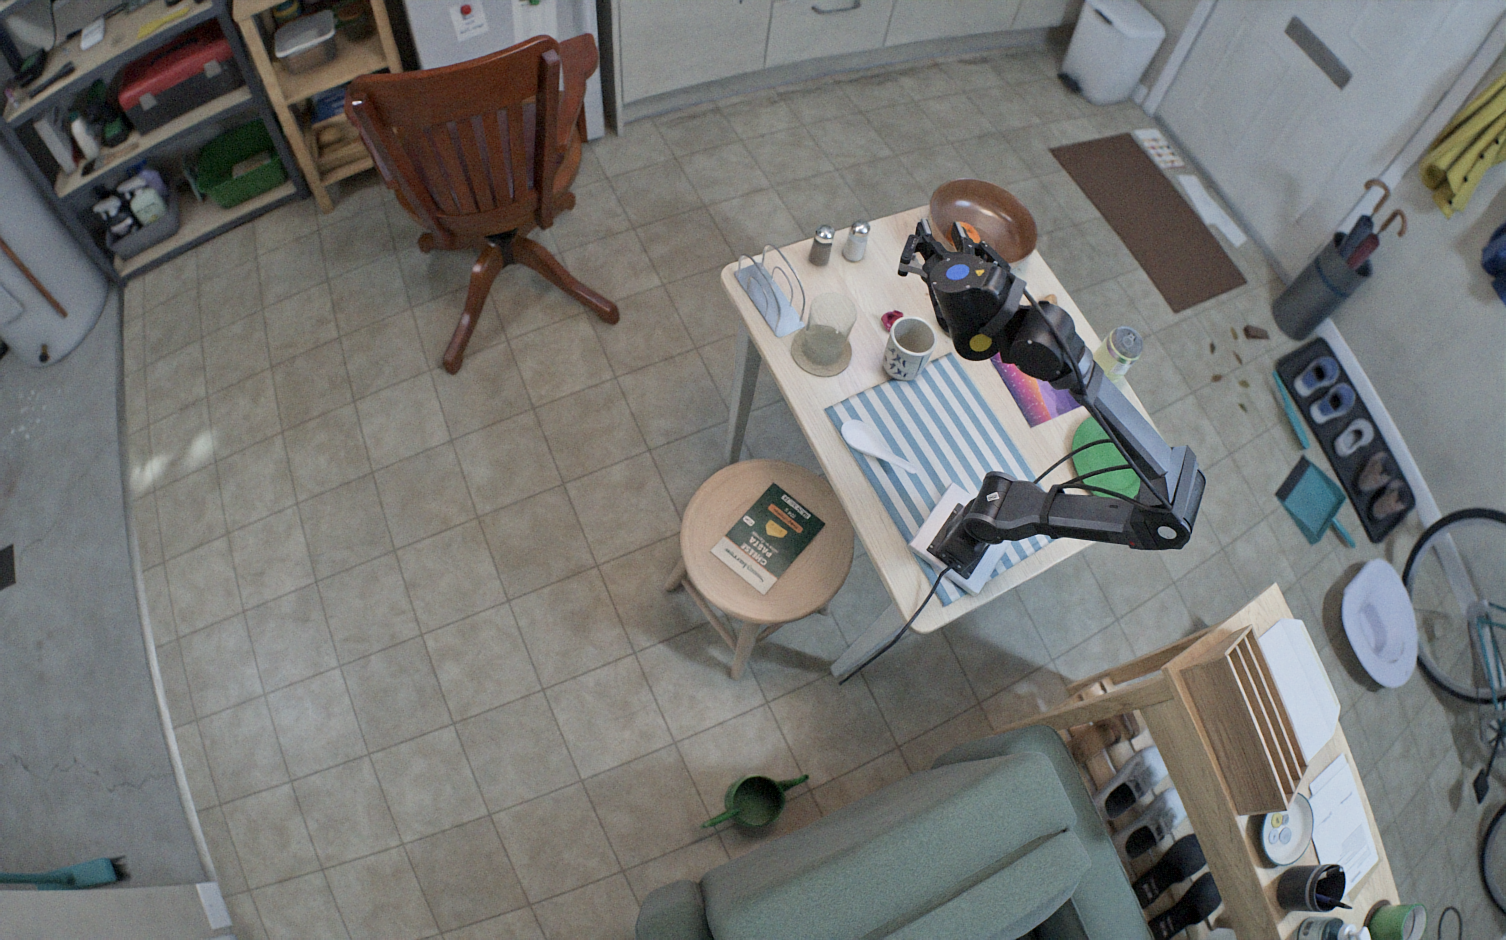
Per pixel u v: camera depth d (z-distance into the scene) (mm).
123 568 1825
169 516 1897
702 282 2262
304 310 2176
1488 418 1711
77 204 2103
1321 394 2260
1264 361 2296
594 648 1843
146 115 1778
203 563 1854
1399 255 1894
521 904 1592
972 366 1328
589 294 2130
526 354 2143
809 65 2596
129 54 1530
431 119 1357
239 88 1906
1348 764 997
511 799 1690
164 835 1553
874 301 1369
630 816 1692
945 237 1422
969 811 1003
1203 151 2583
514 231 2001
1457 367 1793
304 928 1511
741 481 1530
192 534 1882
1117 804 1499
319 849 1597
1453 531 1962
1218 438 2161
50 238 1821
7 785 1521
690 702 1805
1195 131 2574
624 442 2054
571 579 1906
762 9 2204
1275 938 900
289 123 1944
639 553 1940
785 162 2472
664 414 2090
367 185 2378
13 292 1743
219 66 1790
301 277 2223
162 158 2192
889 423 1274
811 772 1751
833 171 2468
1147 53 2494
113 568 1822
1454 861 1588
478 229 1752
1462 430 1836
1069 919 1121
